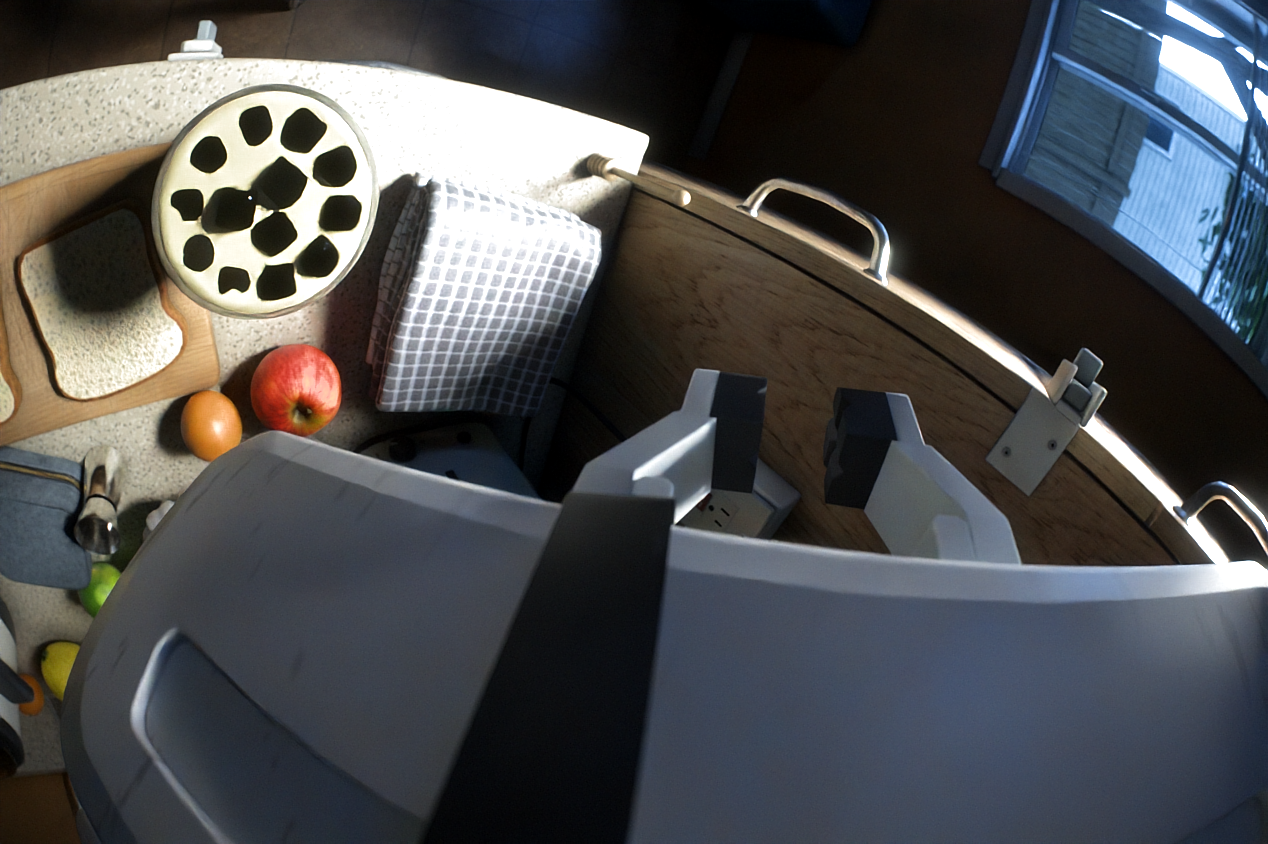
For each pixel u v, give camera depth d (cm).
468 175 30.2
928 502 6.2
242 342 25.2
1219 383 49.0
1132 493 16.2
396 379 29.8
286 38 60.4
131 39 33.8
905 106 101.1
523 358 36.0
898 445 6.9
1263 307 35.0
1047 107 79.4
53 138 8.2
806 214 132.4
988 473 23.4
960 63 84.8
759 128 136.9
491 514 5.2
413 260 26.0
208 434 22.3
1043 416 20.2
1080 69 65.1
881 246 29.2
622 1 103.2
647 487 6.4
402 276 28.1
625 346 45.3
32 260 9.4
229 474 5.8
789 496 32.8
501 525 5.0
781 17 100.5
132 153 12.5
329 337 30.2
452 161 28.7
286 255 13.6
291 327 27.5
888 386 27.9
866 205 117.9
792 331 32.5
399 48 79.3
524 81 105.1
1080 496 18.8
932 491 6.1
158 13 35.0
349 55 72.9
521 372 36.6
